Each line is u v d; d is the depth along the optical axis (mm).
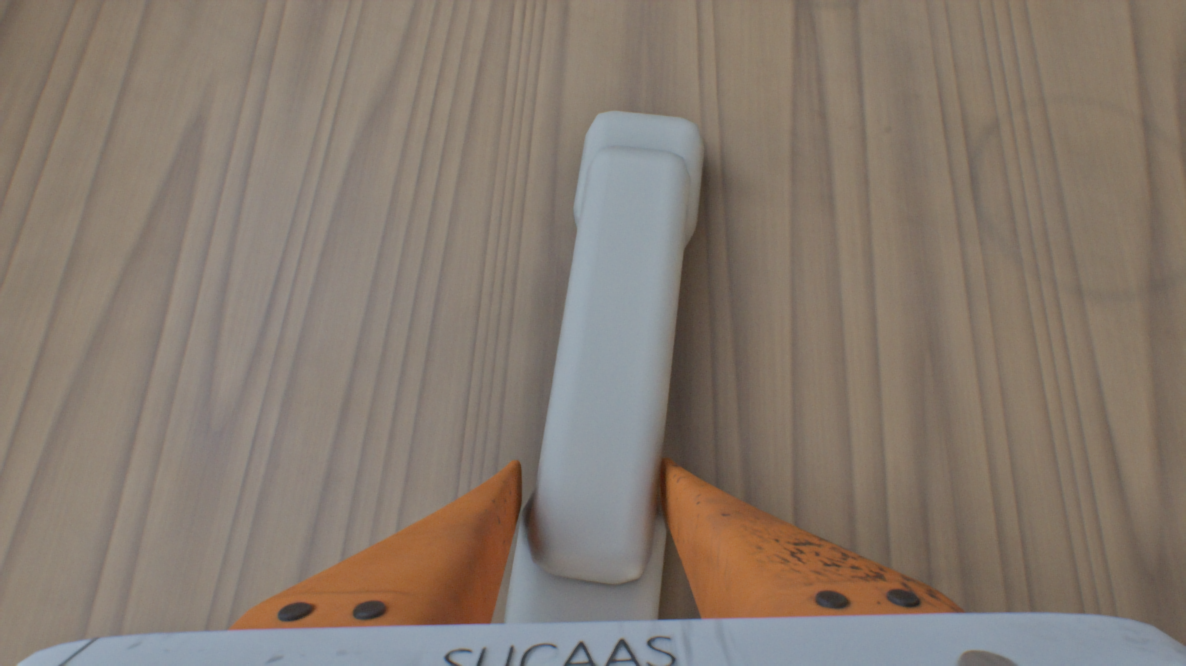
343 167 255
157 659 67
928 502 210
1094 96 257
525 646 69
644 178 200
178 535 212
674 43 271
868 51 267
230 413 225
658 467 179
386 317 235
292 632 72
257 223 248
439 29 276
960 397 220
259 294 239
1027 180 246
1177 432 215
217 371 230
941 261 236
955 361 224
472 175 253
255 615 88
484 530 130
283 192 252
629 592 177
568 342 186
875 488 211
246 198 252
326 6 282
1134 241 237
